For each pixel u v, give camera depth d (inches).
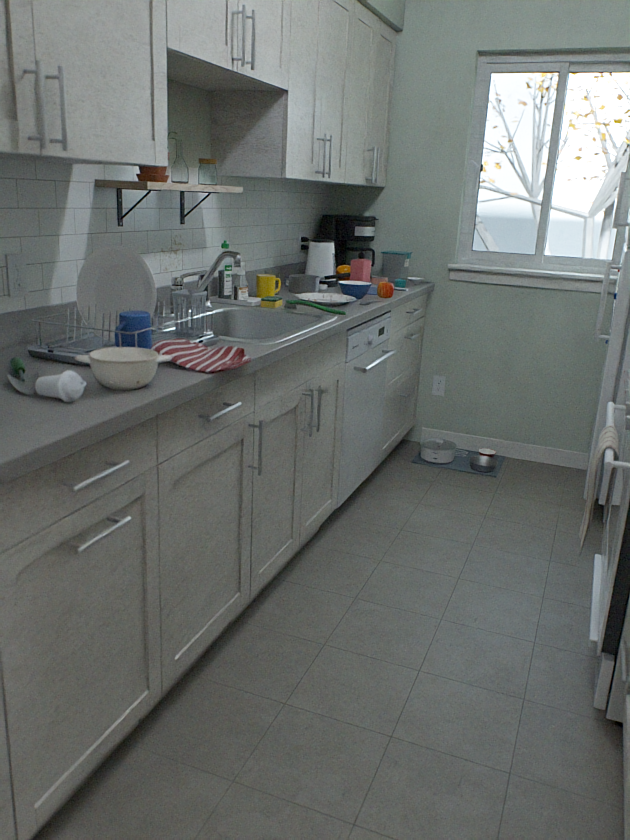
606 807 67.89
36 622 54.23
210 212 113.77
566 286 146.44
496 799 68.17
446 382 161.14
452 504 133.59
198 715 77.08
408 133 150.46
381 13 132.59
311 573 106.93
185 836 62.69
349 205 158.88
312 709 78.81
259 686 82.05
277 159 107.58
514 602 101.86
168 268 105.23
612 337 118.29
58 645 57.09
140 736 73.77
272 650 88.58
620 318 117.09
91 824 63.42
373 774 70.38
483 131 148.17
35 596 53.68
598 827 65.67
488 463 153.40
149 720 76.03
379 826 64.62
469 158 150.15
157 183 86.92
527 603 101.77
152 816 64.51
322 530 120.74
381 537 119.30
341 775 70.07
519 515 130.30
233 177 118.85
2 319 76.58
